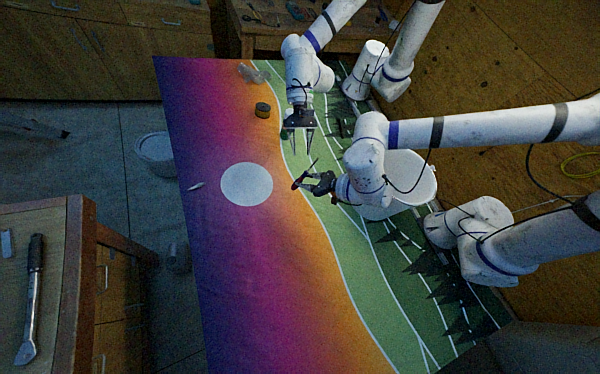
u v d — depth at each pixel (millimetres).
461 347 978
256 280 885
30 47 1557
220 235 927
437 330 983
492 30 1869
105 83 1848
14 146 1726
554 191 1734
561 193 1707
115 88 1901
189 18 1635
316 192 783
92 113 1977
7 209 765
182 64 1292
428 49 2327
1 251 718
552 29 1612
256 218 997
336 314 905
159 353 1402
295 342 828
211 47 1840
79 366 668
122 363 948
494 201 976
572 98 1584
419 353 923
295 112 810
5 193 1588
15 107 1851
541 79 1683
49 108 1909
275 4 1810
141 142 1702
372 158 561
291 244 985
